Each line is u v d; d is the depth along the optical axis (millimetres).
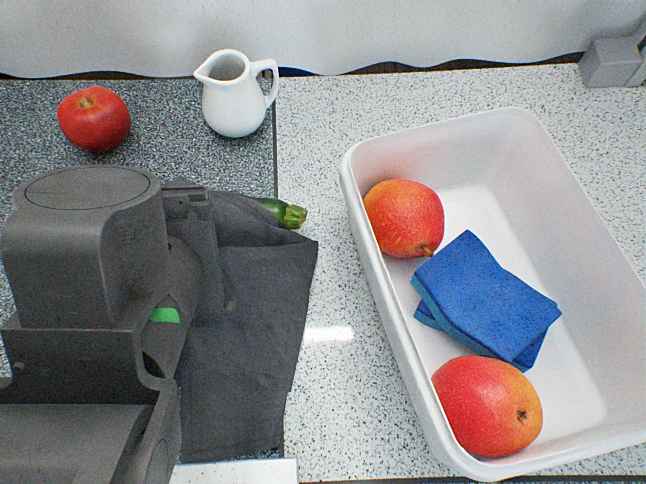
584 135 579
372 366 468
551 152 450
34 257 204
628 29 602
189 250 337
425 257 513
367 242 414
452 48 609
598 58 581
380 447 440
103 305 214
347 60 603
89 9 546
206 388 457
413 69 1663
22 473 188
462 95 604
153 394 234
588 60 599
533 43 599
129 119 546
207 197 343
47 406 216
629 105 596
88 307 214
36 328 219
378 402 455
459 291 440
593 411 454
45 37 567
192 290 318
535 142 465
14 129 578
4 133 576
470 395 383
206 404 452
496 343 422
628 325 412
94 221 207
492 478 343
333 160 565
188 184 348
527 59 620
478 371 392
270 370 451
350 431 445
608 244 413
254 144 574
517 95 603
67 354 224
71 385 232
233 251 465
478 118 465
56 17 551
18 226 204
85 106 528
